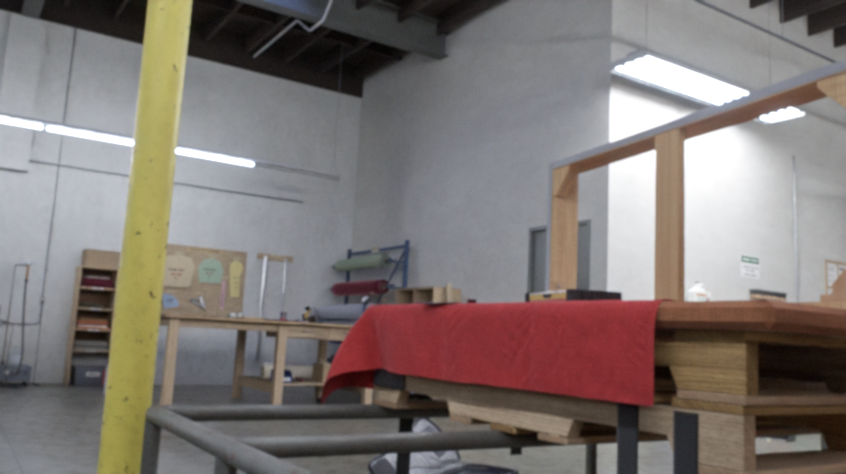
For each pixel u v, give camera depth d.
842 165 9.480
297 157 11.229
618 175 7.185
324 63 11.414
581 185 7.421
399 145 10.679
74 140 9.547
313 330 7.831
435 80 10.046
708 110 1.775
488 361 1.657
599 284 7.056
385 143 11.049
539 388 1.511
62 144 9.466
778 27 8.953
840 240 9.294
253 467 1.179
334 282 11.381
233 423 6.228
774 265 8.470
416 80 10.485
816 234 9.006
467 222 9.017
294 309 10.986
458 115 9.465
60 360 9.235
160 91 1.976
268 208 10.904
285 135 11.154
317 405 2.062
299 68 11.324
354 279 11.379
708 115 1.773
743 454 1.176
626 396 1.319
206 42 10.563
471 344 1.715
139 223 1.923
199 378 10.143
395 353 1.995
